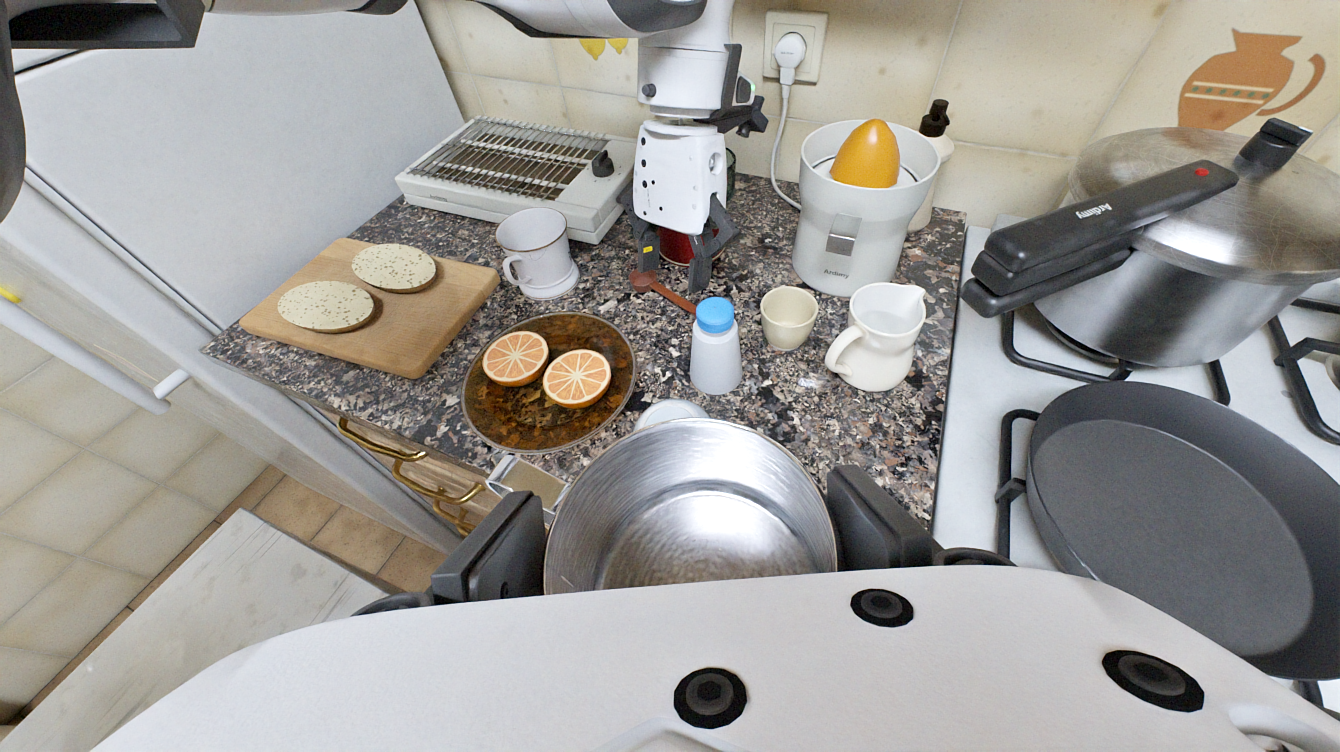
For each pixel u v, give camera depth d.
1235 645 0.352
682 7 0.374
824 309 0.633
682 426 0.137
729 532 0.157
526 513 0.110
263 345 0.644
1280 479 0.407
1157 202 0.403
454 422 0.553
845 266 0.603
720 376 0.535
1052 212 0.402
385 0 0.277
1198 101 0.555
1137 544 0.398
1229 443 0.431
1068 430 0.465
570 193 0.727
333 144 0.752
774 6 0.647
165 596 0.521
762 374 0.573
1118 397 0.455
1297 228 0.396
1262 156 0.436
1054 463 0.445
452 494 0.950
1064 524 0.411
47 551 1.144
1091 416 0.467
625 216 0.782
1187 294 0.436
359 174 0.801
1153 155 0.466
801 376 0.568
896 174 0.552
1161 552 0.394
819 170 0.610
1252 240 0.395
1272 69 0.515
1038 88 0.603
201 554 0.547
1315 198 0.414
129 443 1.229
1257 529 0.401
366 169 0.809
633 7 0.355
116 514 1.242
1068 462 0.445
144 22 0.204
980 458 0.501
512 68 0.874
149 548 1.326
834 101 0.705
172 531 1.365
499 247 0.748
